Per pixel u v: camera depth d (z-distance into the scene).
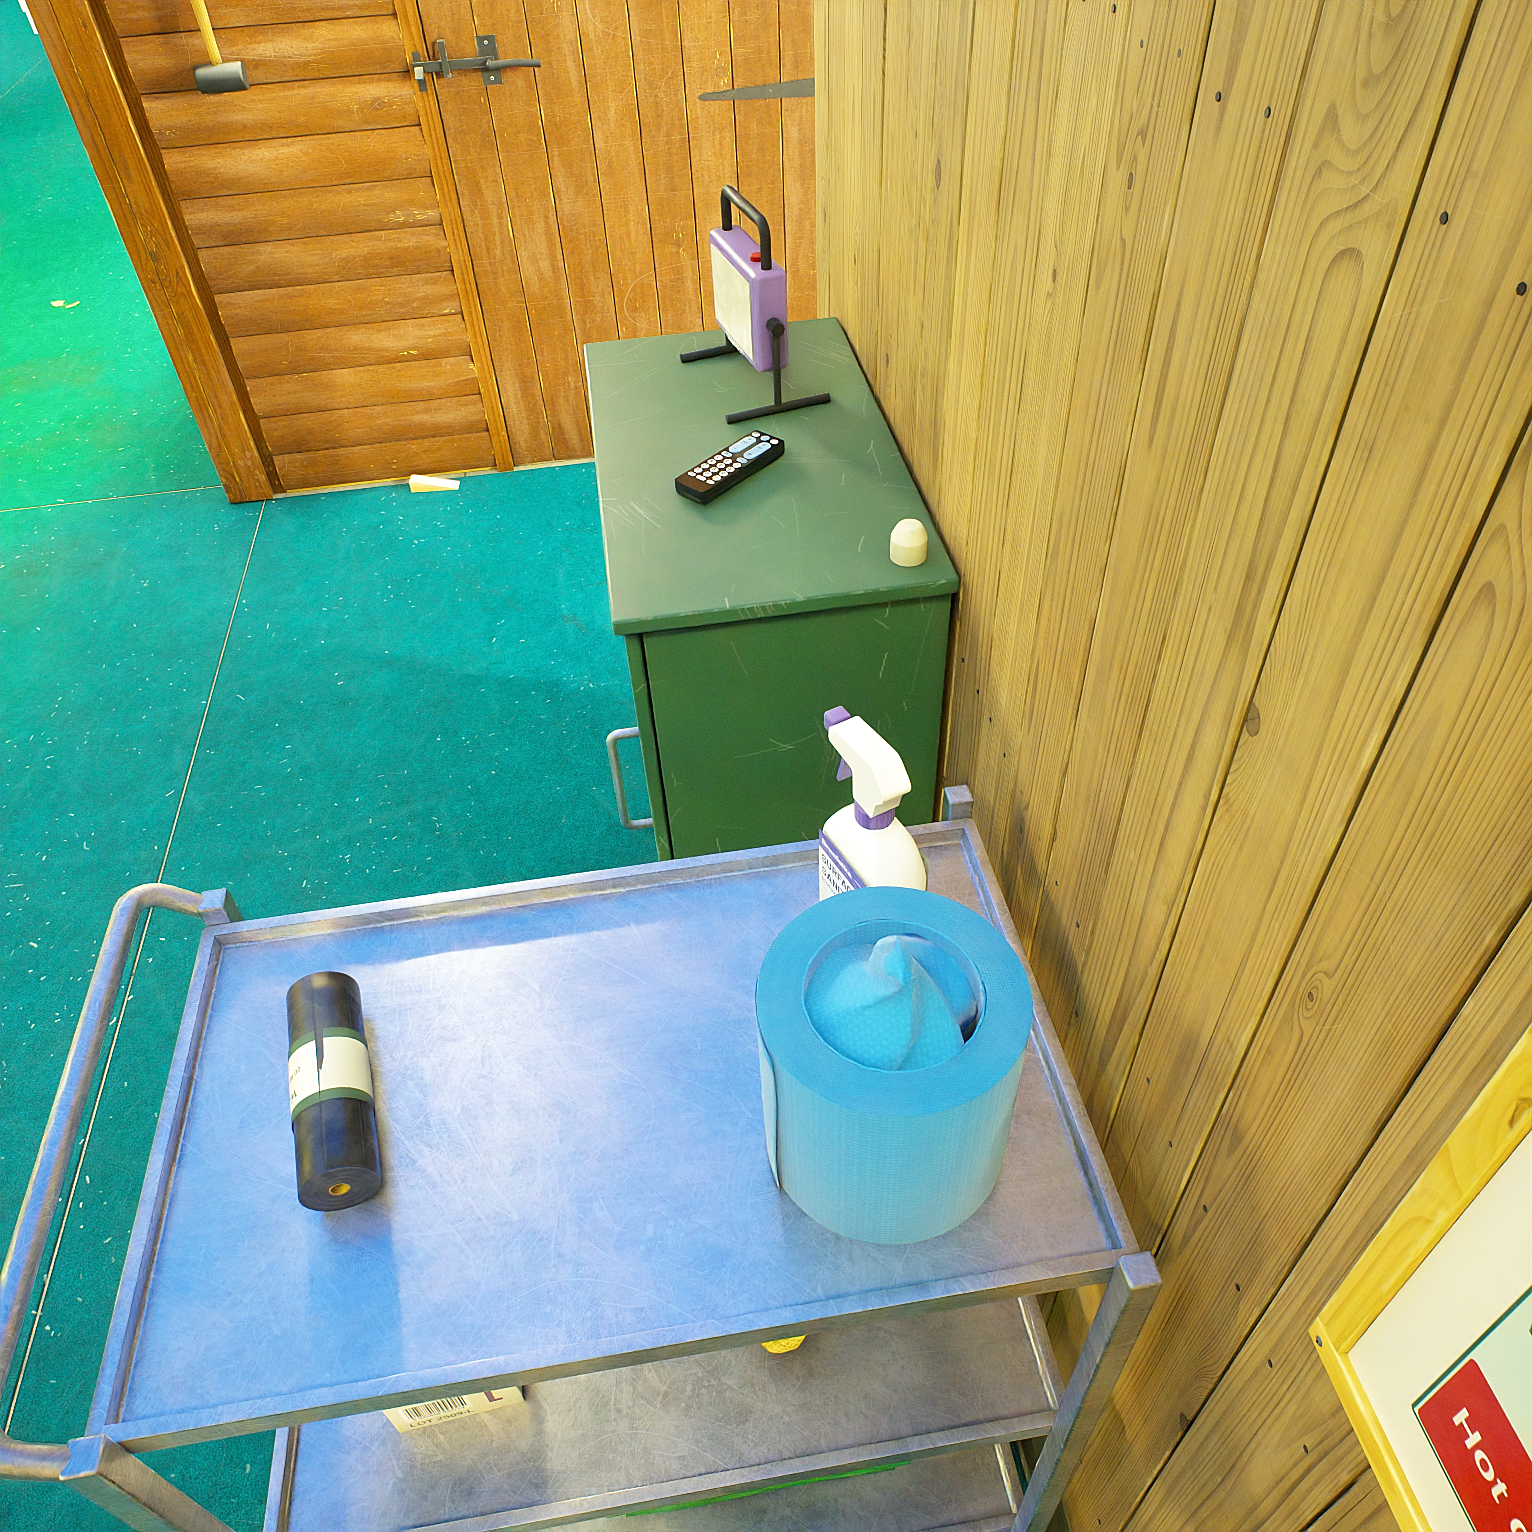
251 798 2.482
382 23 2.616
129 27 2.550
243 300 2.970
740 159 2.920
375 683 2.736
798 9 2.717
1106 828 0.944
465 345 3.131
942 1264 0.876
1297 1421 0.752
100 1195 1.860
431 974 1.083
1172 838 0.818
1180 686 0.773
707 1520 1.372
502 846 2.355
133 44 2.573
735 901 1.130
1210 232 0.660
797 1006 0.818
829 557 1.287
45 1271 1.777
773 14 2.716
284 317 3.010
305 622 2.916
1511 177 0.440
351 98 2.701
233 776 2.532
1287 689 0.645
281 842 2.388
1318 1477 0.734
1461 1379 0.550
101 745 2.621
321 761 2.554
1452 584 0.505
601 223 2.973
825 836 1.013
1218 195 0.646
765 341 1.463
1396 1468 0.612
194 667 2.806
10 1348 0.789
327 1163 0.886
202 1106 0.995
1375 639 0.560
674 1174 0.935
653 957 1.086
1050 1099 0.968
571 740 2.570
